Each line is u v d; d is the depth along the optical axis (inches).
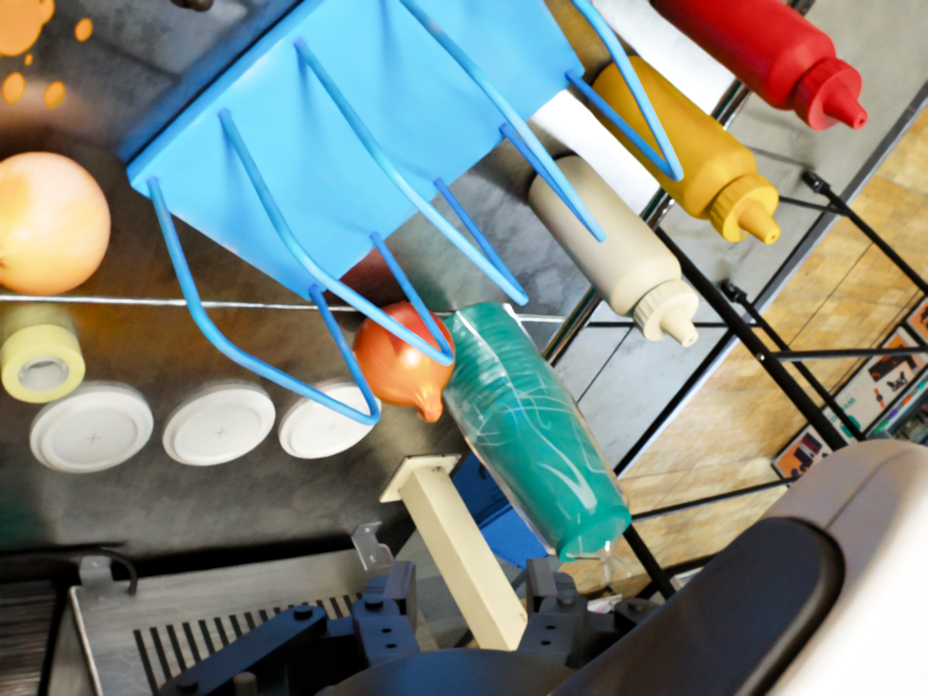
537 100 21.53
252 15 16.90
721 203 19.83
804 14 27.32
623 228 22.60
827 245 117.62
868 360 164.55
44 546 26.99
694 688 2.37
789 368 145.83
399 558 128.93
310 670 8.26
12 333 20.01
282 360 25.73
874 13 82.66
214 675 6.95
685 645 2.62
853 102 17.68
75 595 28.18
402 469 33.64
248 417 26.44
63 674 29.70
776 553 2.56
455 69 19.59
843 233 117.26
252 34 17.25
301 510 32.86
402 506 36.44
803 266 118.88
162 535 29.75
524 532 109.86
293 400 27.45
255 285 22.88
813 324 136.48
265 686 7.38
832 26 81.38
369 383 24.68
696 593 2.79
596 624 8.45
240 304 23.22
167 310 22.03
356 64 18.24
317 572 34.14
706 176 20.01
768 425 163.06
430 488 33.63
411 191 14.83
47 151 16.92
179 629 29.27
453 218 24.52
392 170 14.67
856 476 2.57
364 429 29.81
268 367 16.53
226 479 29.00
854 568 2.21
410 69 19.01
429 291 26.51
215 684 6.77
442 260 25.69
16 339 19.89
